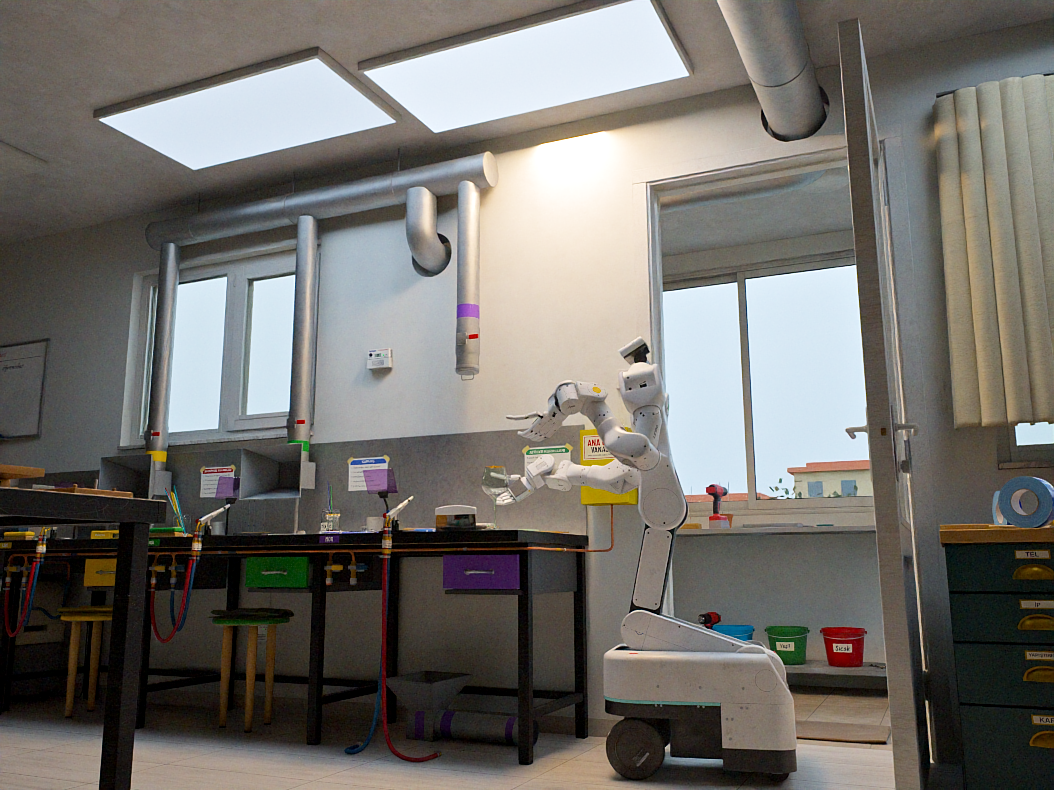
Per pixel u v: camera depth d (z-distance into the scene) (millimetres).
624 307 3869
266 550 3645
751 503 5459
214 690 4416
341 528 4252
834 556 5186
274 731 3741
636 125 3991
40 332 5381
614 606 3667
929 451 3275
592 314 3925
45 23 3370
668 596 3647
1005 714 2395
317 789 2757
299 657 4246
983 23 3391
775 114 3530
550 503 3839
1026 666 2394
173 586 3824
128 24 3378
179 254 4901
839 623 5115
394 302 4365
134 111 3940
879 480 2474
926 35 3466
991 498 3176
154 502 1992
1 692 4207
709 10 3305
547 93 3803
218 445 4668
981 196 3227
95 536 4018
